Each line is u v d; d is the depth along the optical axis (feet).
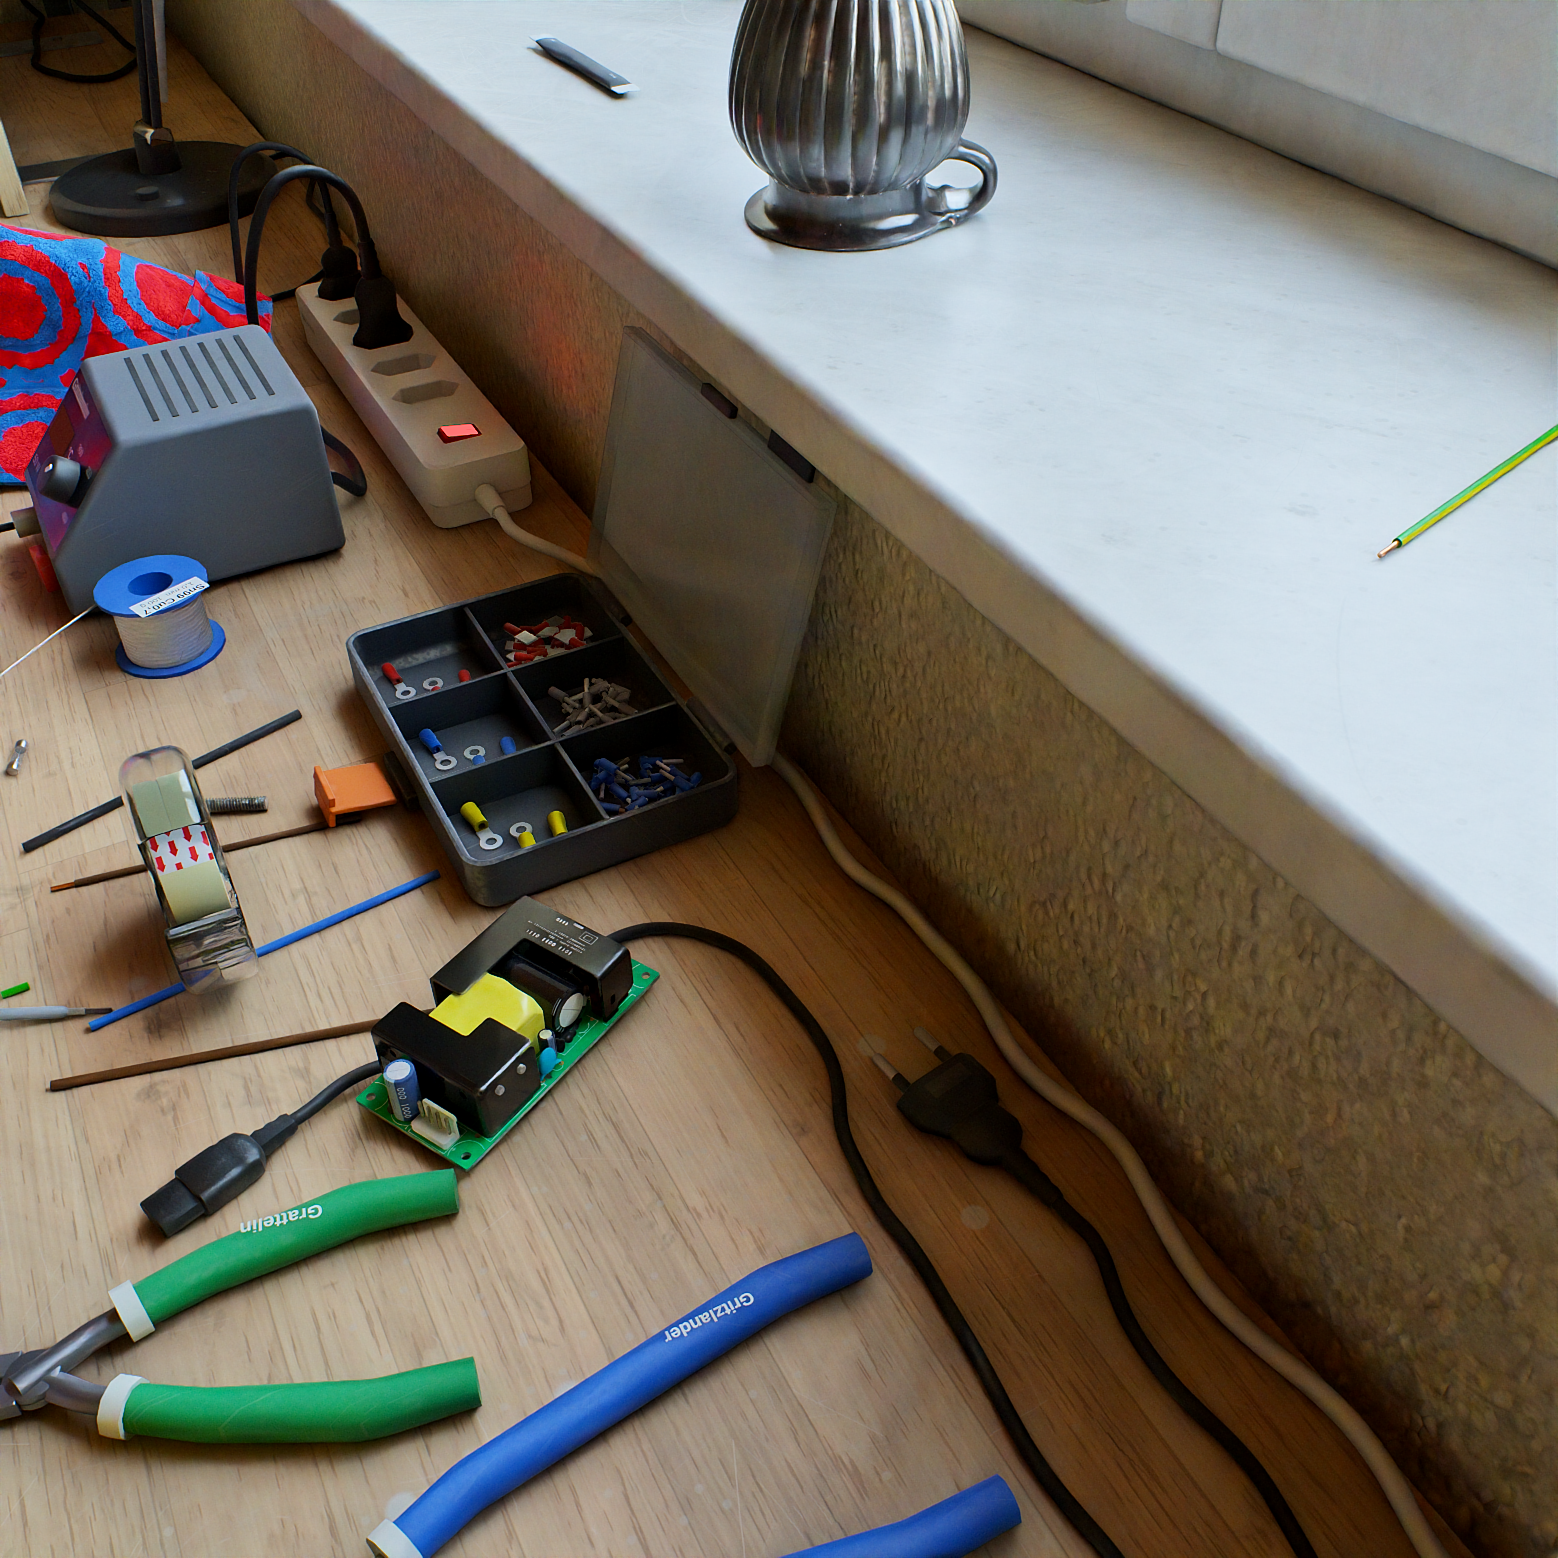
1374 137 2.020
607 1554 1.324
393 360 2.887
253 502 2.433
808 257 1.920
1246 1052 1.474
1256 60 2.065
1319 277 1.850
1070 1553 1.319
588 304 2.468
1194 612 1.308
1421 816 1.105
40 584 2.519
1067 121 2.313
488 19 2.805
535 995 1.716
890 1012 1.789
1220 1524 1.336
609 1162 1.634
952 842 1.902
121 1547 1.334
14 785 2.127
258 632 2.404
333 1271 1.538
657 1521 1.345
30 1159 1.647
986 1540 1.301
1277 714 1.199
